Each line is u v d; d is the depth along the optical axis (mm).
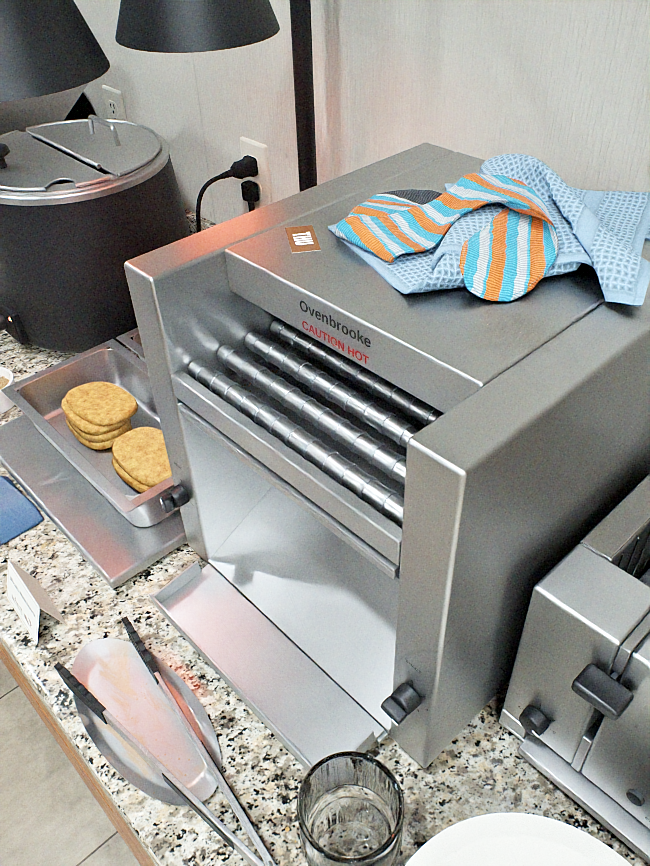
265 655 740
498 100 832
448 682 578
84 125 1202
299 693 708
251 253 627
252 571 804
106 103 1484
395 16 882
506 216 600
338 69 988
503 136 849
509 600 590
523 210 581
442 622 509
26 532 914
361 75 964
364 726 678
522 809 646
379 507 532
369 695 694
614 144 757
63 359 1203
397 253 590
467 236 581
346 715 687
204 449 739
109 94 1458
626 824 610
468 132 882
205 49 717
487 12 792
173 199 1138
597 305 549
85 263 1061
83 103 1360
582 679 535
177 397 672
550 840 548
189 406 661
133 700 735
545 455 491
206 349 677
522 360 496
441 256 571
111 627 803
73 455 891
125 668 762
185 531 843
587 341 510
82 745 703
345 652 722
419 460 438
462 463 420
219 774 647
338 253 622
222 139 1258
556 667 587
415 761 681
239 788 667
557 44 752
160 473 904
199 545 829
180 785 641
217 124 1248
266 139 1170
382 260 605
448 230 629
